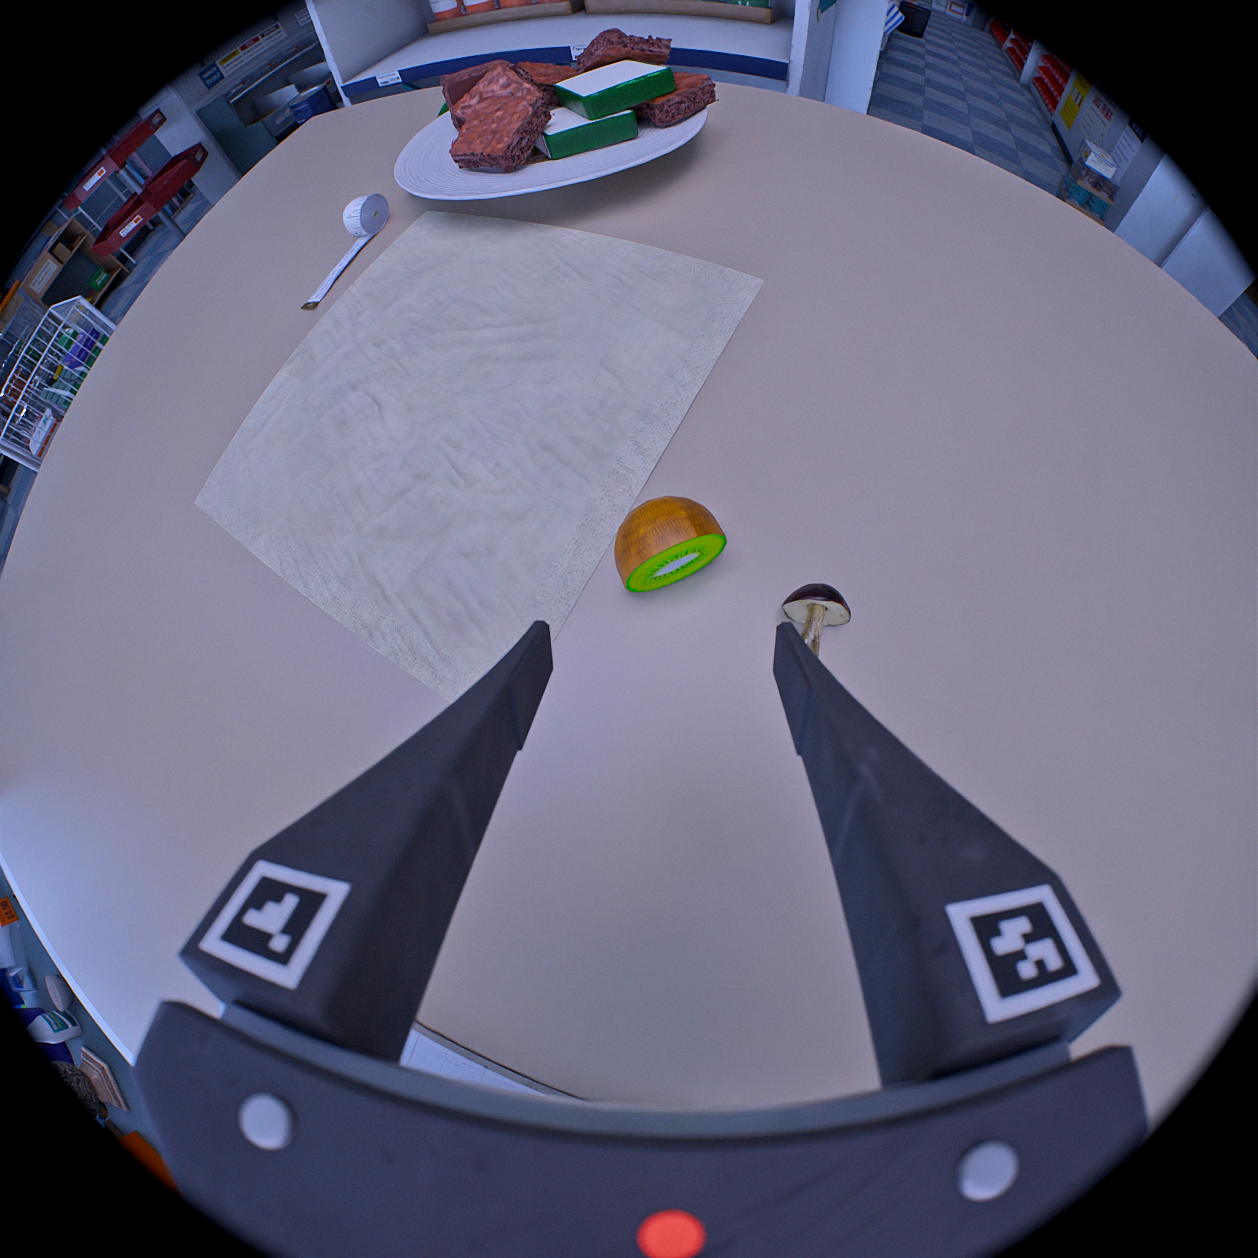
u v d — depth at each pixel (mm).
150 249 2079
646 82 272
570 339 318
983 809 243
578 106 291
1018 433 281
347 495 311
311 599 300
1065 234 318
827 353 302
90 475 369
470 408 314
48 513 375
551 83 306
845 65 534
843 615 250
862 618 269
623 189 352
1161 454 267
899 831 67
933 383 292
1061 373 287
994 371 291
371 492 310
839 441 289
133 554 332
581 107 287
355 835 68
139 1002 255
